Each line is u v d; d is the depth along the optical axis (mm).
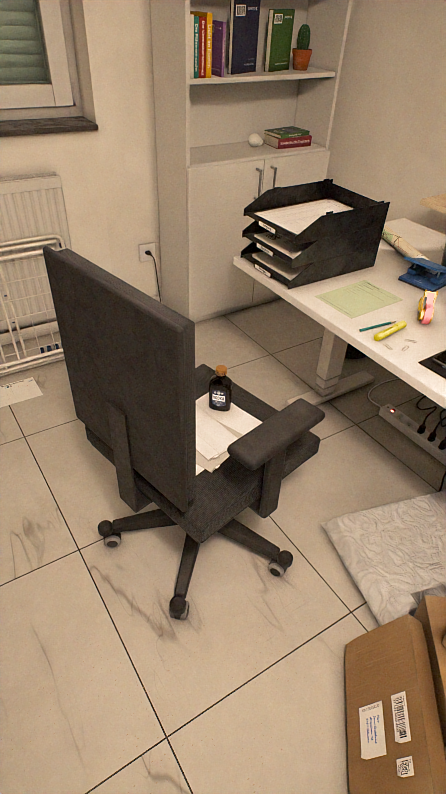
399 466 1974
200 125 2418
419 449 2052
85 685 1323
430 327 1374
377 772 1121
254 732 1257
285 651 1408
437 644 1210
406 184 2397
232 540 1679
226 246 2526
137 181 2433
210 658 1386
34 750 1214
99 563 1594
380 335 1301
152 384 963
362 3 2321
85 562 1597
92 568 1580
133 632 1432
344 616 1495
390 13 2224
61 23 2065
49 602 1491
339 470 1944
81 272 978
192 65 2020
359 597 1542
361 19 2347
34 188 2115
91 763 1198
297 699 1317
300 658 1396
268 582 1567
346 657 1372
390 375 2442
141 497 1342
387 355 1261
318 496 1840
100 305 977
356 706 1259
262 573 1589
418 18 2129
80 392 1247
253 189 2430
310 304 1450
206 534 1187
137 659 1377
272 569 1562
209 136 2471
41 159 2164
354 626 1472
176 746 1229
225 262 2576
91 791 1159
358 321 1385
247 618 1476
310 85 2513
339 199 1703
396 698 1174
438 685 1163
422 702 1121
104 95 2162
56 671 1347
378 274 1621
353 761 1185
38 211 2172
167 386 925
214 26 2048
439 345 1306
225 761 1210
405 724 1122
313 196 1699
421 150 2284
